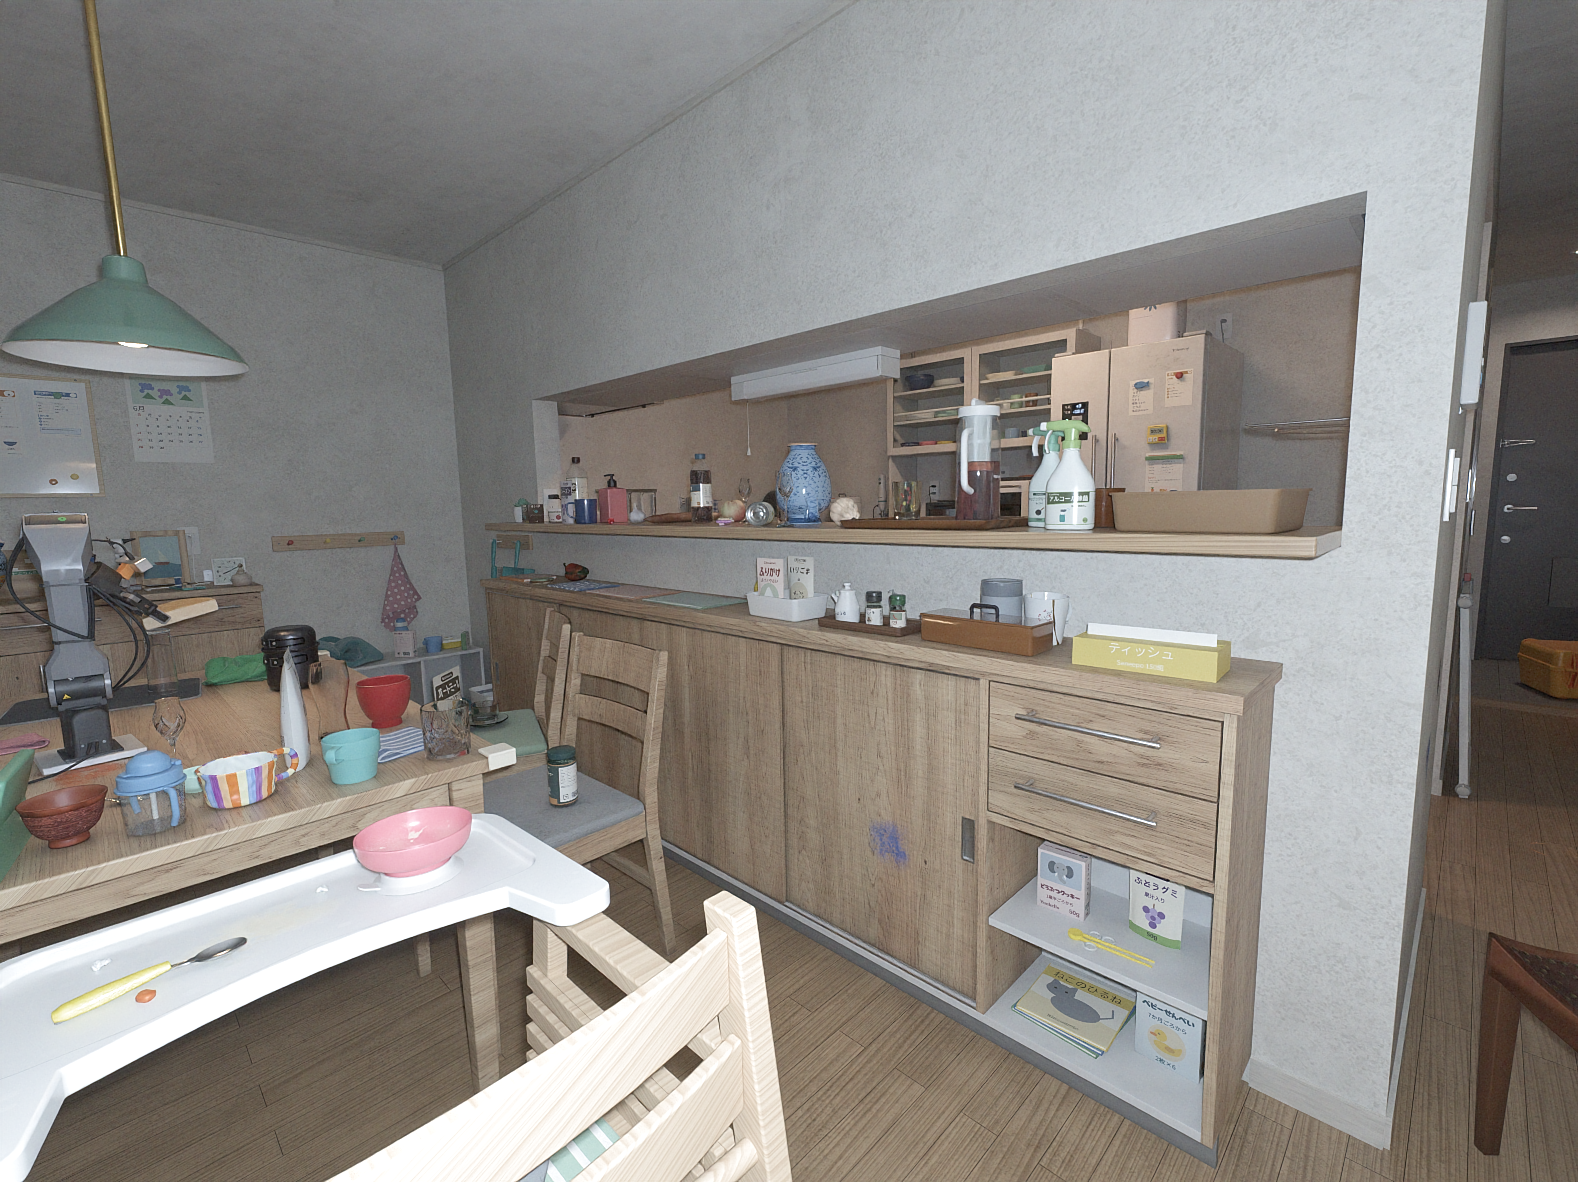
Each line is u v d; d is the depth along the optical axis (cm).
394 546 355.5
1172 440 302.3
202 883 219.8
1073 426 134.5
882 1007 160.1
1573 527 438.1
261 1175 122.7
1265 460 338.0
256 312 314.1
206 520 306.9
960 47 157.6
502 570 350.2
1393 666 116.0
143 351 150.3
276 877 82.2
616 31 187.9
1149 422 307.9
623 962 68.2
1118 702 120.7
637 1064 48.4
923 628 152.7
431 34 187.5
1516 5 185.1
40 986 65.7
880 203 176.4
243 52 193.3
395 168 260.9
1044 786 131.7
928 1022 155.2
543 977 81.3
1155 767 117.5
